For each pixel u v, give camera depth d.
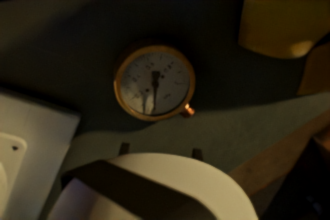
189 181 0.084
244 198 0.092
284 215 1.819
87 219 0.070
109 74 0.223
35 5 0.189
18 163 0.227
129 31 0.210
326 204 1.851
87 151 0.255
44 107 0.214
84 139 0.248
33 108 0.212
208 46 0.228
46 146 0.230
